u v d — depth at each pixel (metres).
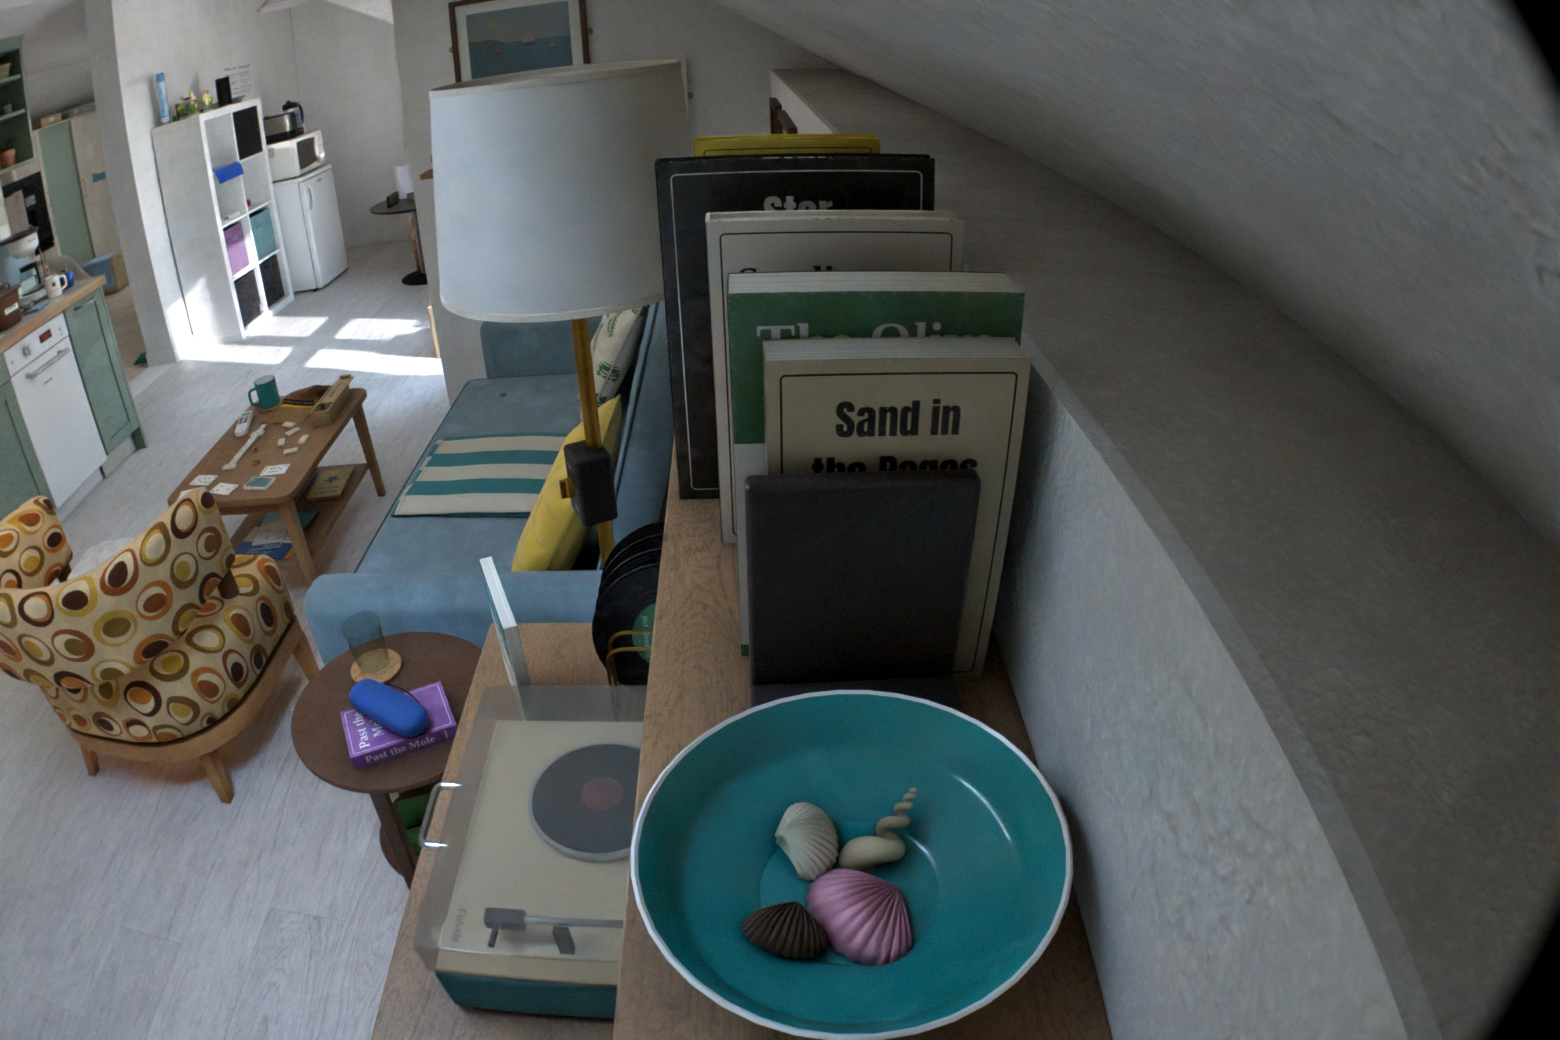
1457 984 0.103
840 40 0.914
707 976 0.269
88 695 1.589
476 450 2.326
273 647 1.953
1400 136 0.090
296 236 5.359
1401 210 0.119
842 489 0.354
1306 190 0.167
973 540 0.367
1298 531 0.254
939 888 0.318
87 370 3.111
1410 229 0.123
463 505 2.082
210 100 4.259
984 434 0.356
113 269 6.666
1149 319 0.434
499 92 0.771
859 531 0.364
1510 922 0.109
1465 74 0.057
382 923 1.545
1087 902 0.298
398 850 1.341
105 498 3.192
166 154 4.161
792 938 0.292
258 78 5.283
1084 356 0.389
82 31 4.522
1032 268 0.514
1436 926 0.118
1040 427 0.375
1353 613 0.214
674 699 0.434
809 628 0.393
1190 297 0.470
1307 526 0.256
